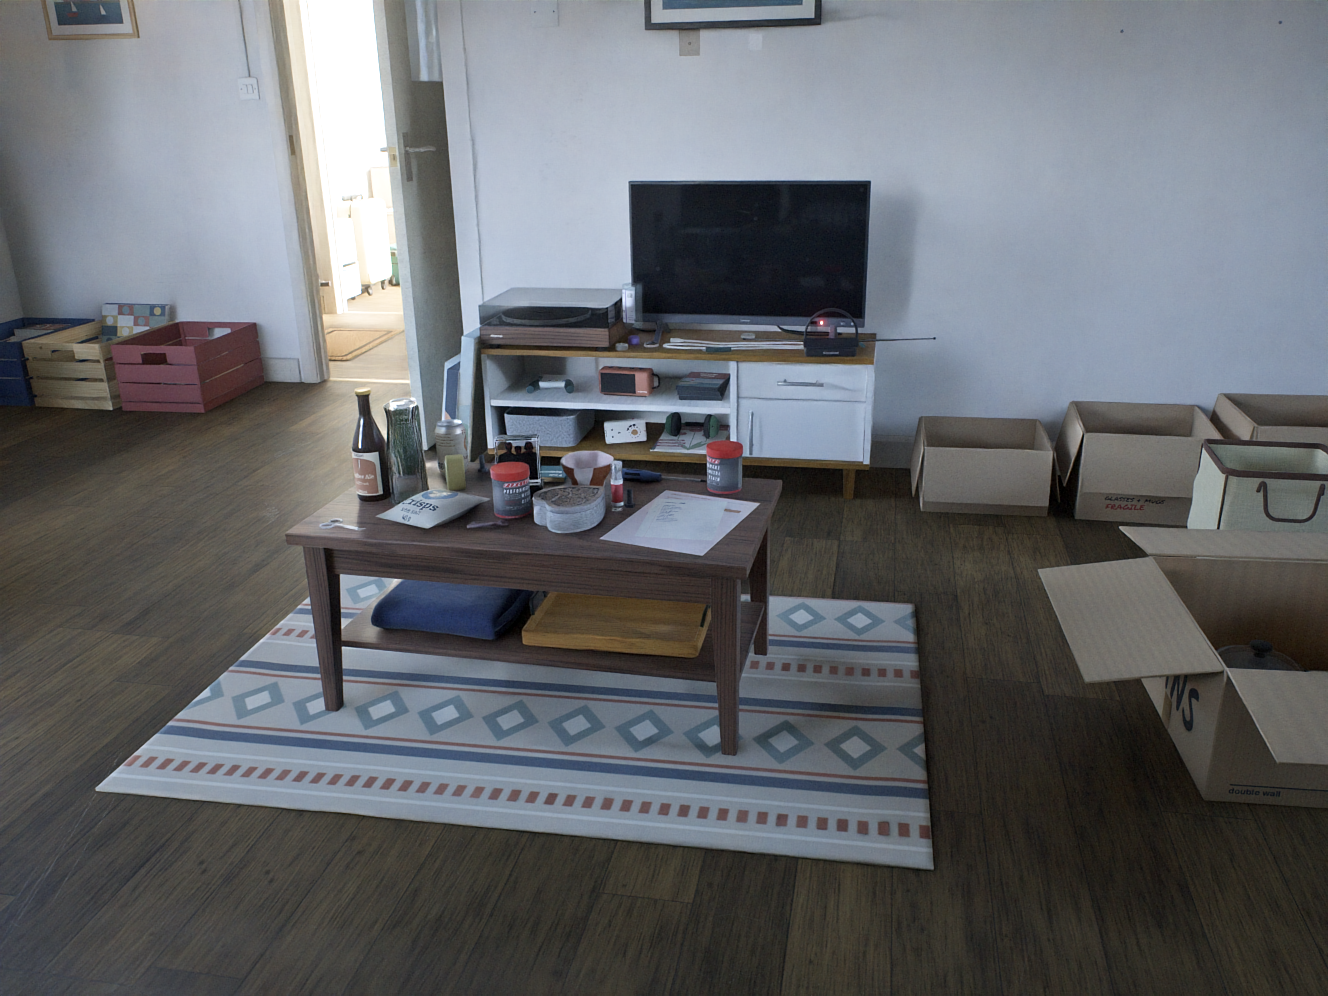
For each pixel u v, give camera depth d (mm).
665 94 3484
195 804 2026
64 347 4553
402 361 5351
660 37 3430
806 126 3437
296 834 1939
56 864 1876
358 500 2334
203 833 1946
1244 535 2512
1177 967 1614
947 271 3505
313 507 3475
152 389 4542
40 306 5133
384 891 1796
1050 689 2355
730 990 1586
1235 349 3423
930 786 2037
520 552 2064
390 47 3546
